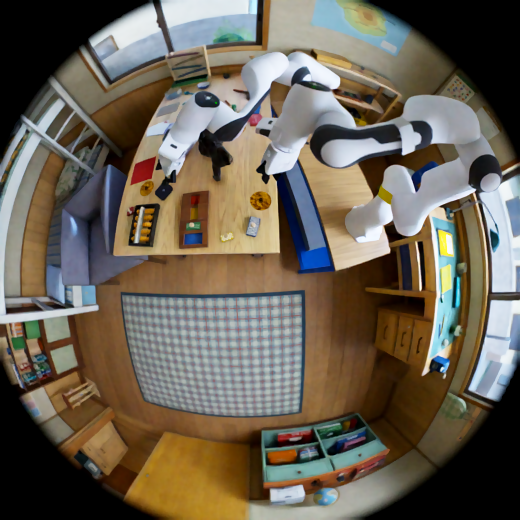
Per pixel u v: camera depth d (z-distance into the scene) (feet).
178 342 4.361
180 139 1.119
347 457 2.021
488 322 1.154
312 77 1.483
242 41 1.700
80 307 3.403
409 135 0.513
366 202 2.512
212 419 4.080
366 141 0.687
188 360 4.310
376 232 2.189
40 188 2.305
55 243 3.183
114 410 3.771
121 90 2.113
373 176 5.120
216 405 4.152
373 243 2.440
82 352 4.042
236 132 1.295
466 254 2.195
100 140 3.717
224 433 4.017
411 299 4.516
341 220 2.459
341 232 2.438
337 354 4.456
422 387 2.796
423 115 0.392
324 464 2.004
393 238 4.888
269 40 1.647
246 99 2.545
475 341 1.414
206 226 2.189
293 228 4.296
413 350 2.632
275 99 3.809
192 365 4.297
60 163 3.064
